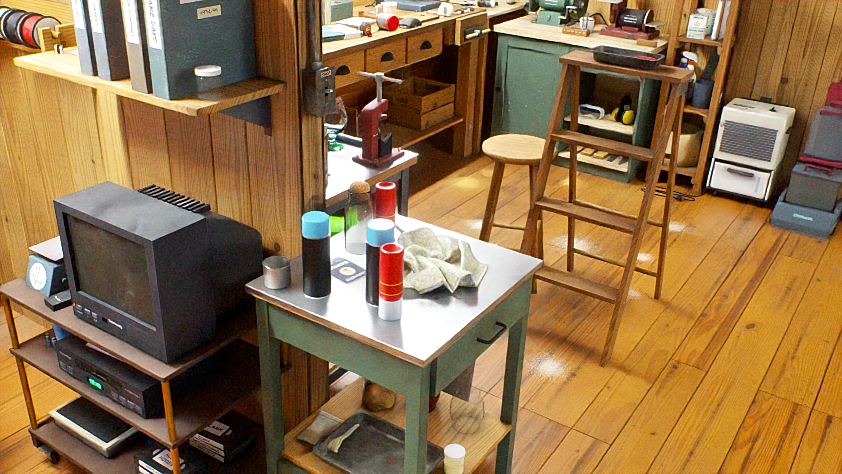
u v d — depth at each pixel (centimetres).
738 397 285.2
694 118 474.1
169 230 177.6
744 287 358.4
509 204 433.7
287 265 192.7
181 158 224.7
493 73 540.3
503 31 469.3
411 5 449.1
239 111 190.0
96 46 185.0
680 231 409.7
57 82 246.2
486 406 275.9
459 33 436.3
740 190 439.4
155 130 226.9
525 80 475.8
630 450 258.0
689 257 383.5
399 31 399.7
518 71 476.3
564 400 280.4
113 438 228.0
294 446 216.0
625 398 282.5
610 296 295.8
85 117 244.3
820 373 300.2
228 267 199.9
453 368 179.4
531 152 328.1
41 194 276.0
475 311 183.3
